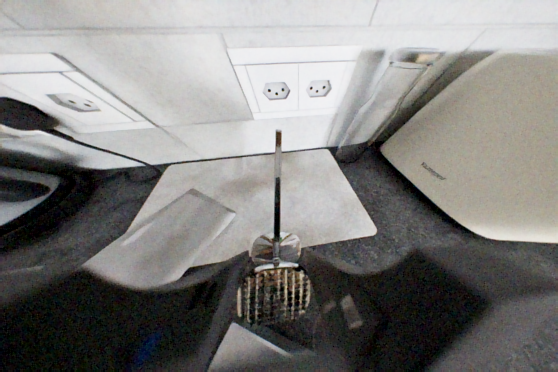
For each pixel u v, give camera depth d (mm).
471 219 152
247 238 166
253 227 175
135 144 206
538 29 140
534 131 101
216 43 113
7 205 155
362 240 166
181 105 159
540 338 113
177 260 143
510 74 107
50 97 127
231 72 135
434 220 183
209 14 98
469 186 145
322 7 103
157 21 98
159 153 234
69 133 166
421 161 187
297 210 191
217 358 98
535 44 154
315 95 172
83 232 176
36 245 166
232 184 224
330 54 128
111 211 196
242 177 235
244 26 107
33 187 146
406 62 104
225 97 158
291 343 109
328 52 126
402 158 215
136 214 192
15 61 102
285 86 155
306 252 104
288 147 276
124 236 168
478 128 128
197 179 232
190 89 144
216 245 161
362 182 229
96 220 187
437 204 181
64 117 145
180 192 214
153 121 174
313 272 83
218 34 109
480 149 130
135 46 108
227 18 101
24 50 101
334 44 126
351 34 121
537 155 103
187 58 120
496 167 123
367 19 113
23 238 167
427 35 130
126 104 146
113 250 157
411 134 193
